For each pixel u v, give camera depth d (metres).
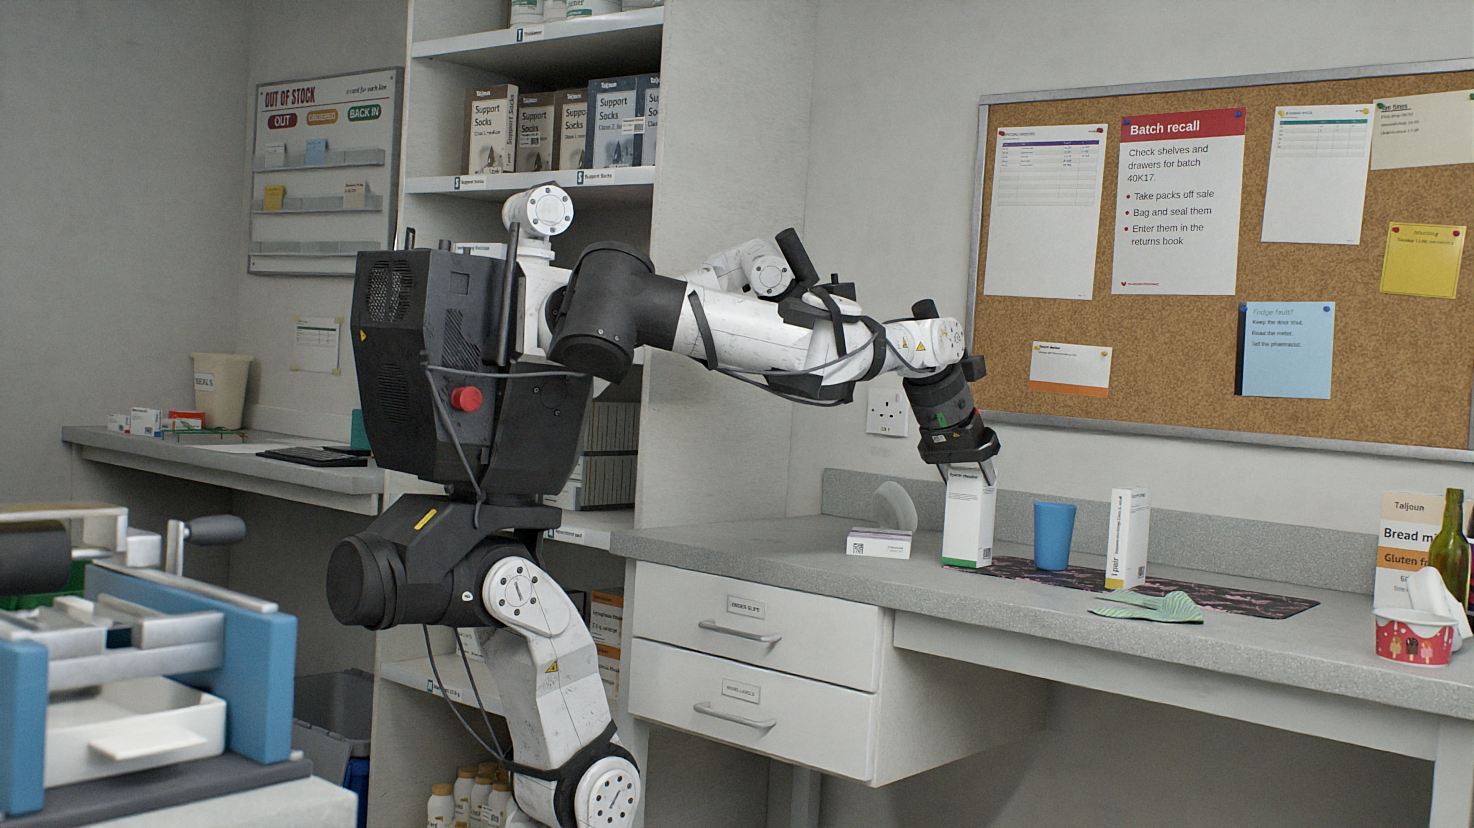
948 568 2.135
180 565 1.114
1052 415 2.477
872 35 2.737
